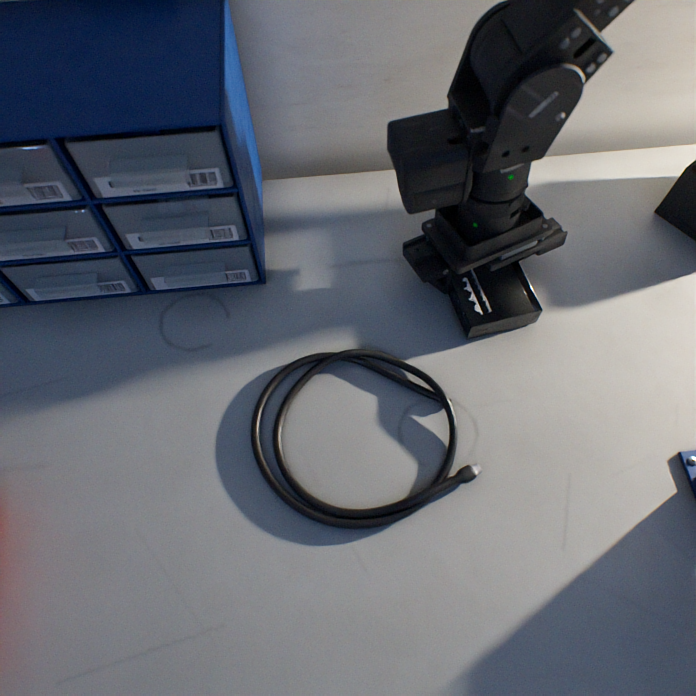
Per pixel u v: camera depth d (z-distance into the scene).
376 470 0.500
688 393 0.531
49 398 0.537
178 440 0.516
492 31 0.378
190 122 0.405
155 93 0.420
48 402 0.535
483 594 0.452
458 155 0.420
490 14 0.383
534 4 0.354
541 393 0.533
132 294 0.588
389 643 0.437
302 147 0.653
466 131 0.416
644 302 0.579
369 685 0.424
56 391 0.541
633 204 0.640
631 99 0.639
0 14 0.469
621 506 0.483
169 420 0.525
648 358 0.549
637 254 0.607
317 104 0.603
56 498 0.493
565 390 0.534
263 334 0.567
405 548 0.469
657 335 0.561
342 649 0.435
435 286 0.559
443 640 0.437
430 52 0.562
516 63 0.357
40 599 0.455
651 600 0.448
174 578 0.461
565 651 0.432
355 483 0.495
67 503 0.491
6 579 0.462
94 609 0.451
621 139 0.693
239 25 0.518
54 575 0.463
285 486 0.495
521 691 0.421
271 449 0.511
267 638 0.439
